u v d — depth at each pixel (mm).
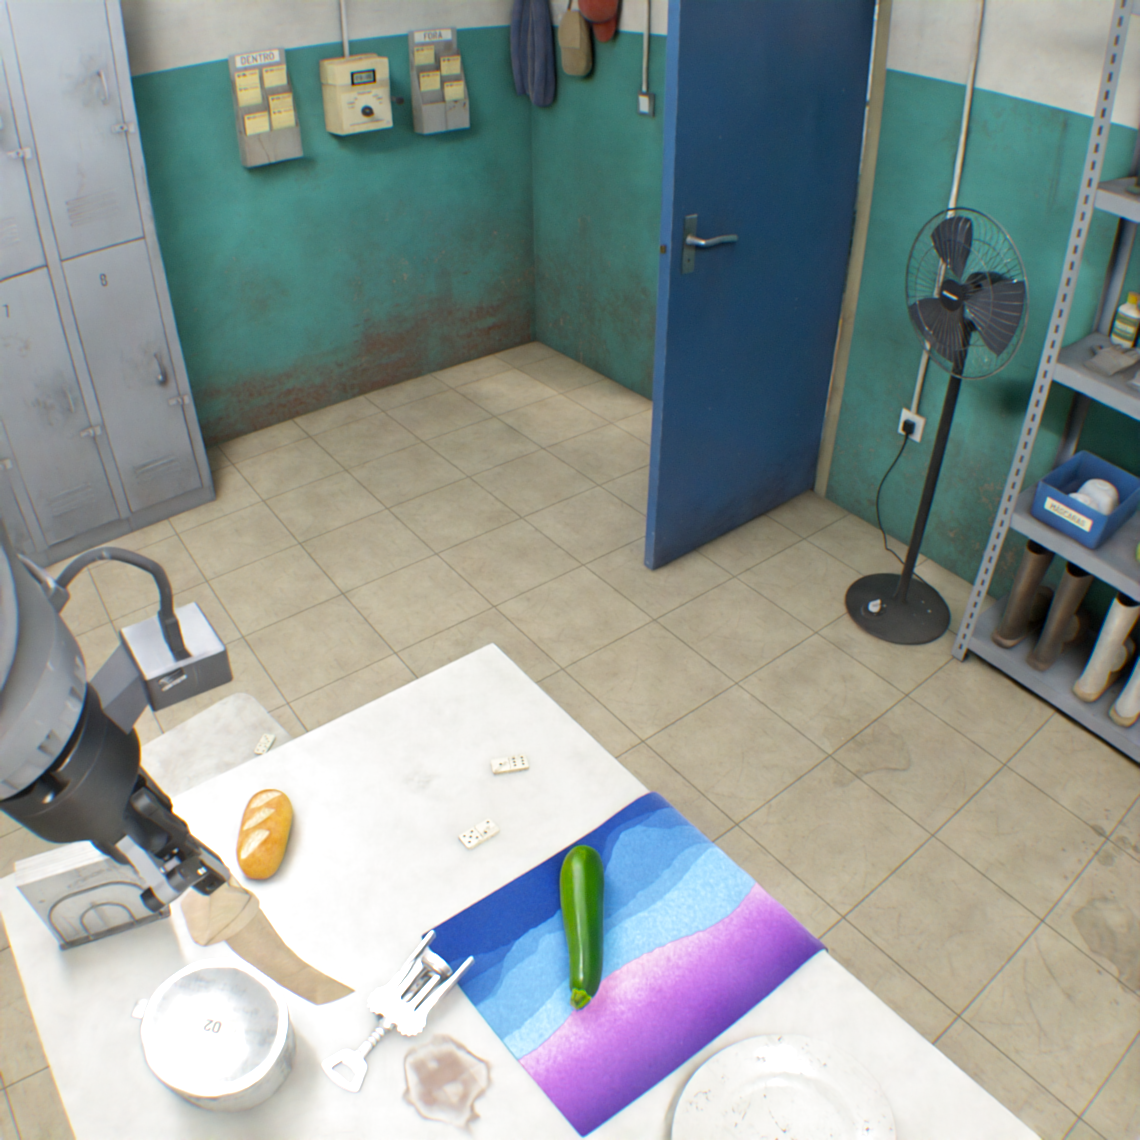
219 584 2698
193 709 2269
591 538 2883
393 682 2362
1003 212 2110
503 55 3285
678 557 2801
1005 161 2039
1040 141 1935
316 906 996
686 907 995
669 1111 803
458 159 3422
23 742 316
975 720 2225
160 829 424
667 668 2404
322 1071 831
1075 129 1845
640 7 2795
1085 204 1623
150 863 393
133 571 2752
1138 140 1707
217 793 1126
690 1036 867
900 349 2572
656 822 1089
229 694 2317
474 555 2812
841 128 2293
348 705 2293
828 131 2267
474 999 903
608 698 2316
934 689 2321
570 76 3229
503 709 1257
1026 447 1988
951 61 2028
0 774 314
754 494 2891
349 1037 865
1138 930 1682
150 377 2685
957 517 2635
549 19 3129
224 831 1077
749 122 2072
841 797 2042
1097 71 1731
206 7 2519
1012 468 2043
